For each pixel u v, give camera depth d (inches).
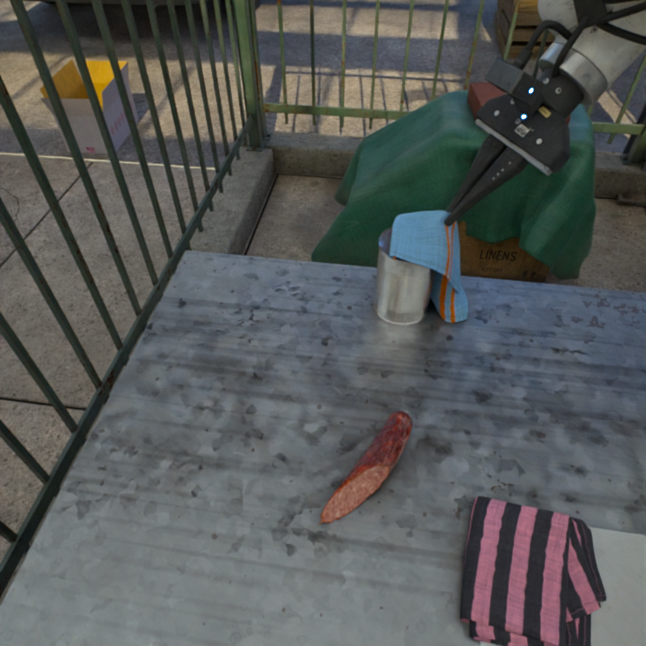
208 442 22.60
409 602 18.20
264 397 24.18
